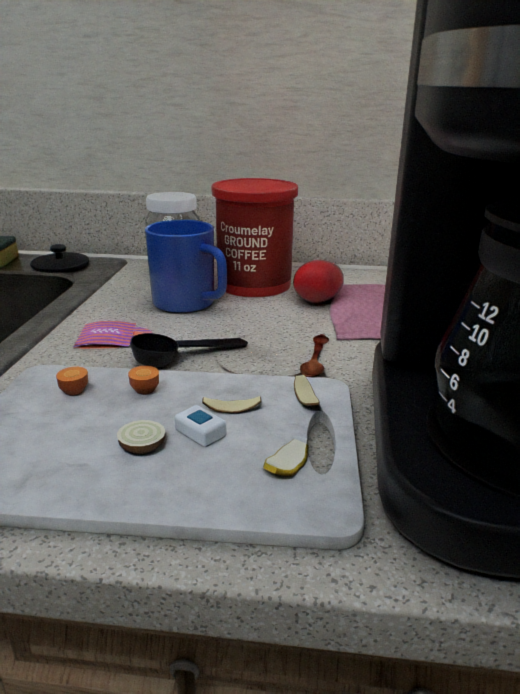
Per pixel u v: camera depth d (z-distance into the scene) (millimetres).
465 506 318
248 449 417
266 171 833
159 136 830
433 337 454
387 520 367
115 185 868
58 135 847
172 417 455
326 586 319
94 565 331
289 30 752
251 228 696
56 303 704
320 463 420
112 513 355
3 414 457
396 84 764
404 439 376
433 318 447
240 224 697
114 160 852
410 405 415
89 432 435
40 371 524
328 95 779
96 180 869
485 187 400
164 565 331
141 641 395
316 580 322
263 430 439
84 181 872
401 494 337
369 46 749
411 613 304
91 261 865
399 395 428
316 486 380
